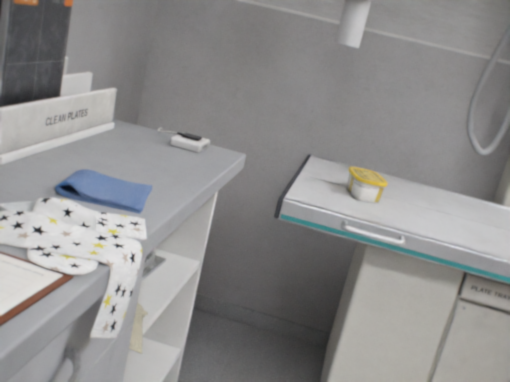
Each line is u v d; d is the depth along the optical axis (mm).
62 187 921
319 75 2252
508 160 2155
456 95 2174
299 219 1517
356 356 1643
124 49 2128
